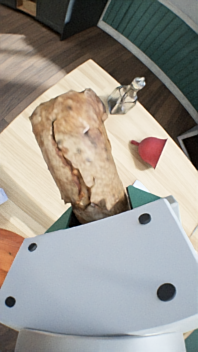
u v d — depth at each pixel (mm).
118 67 1496
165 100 1657
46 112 90
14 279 59
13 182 351
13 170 353
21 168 360
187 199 522
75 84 424
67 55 1325
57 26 1142
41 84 1225
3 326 830
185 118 1740
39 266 64
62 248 71
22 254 75
